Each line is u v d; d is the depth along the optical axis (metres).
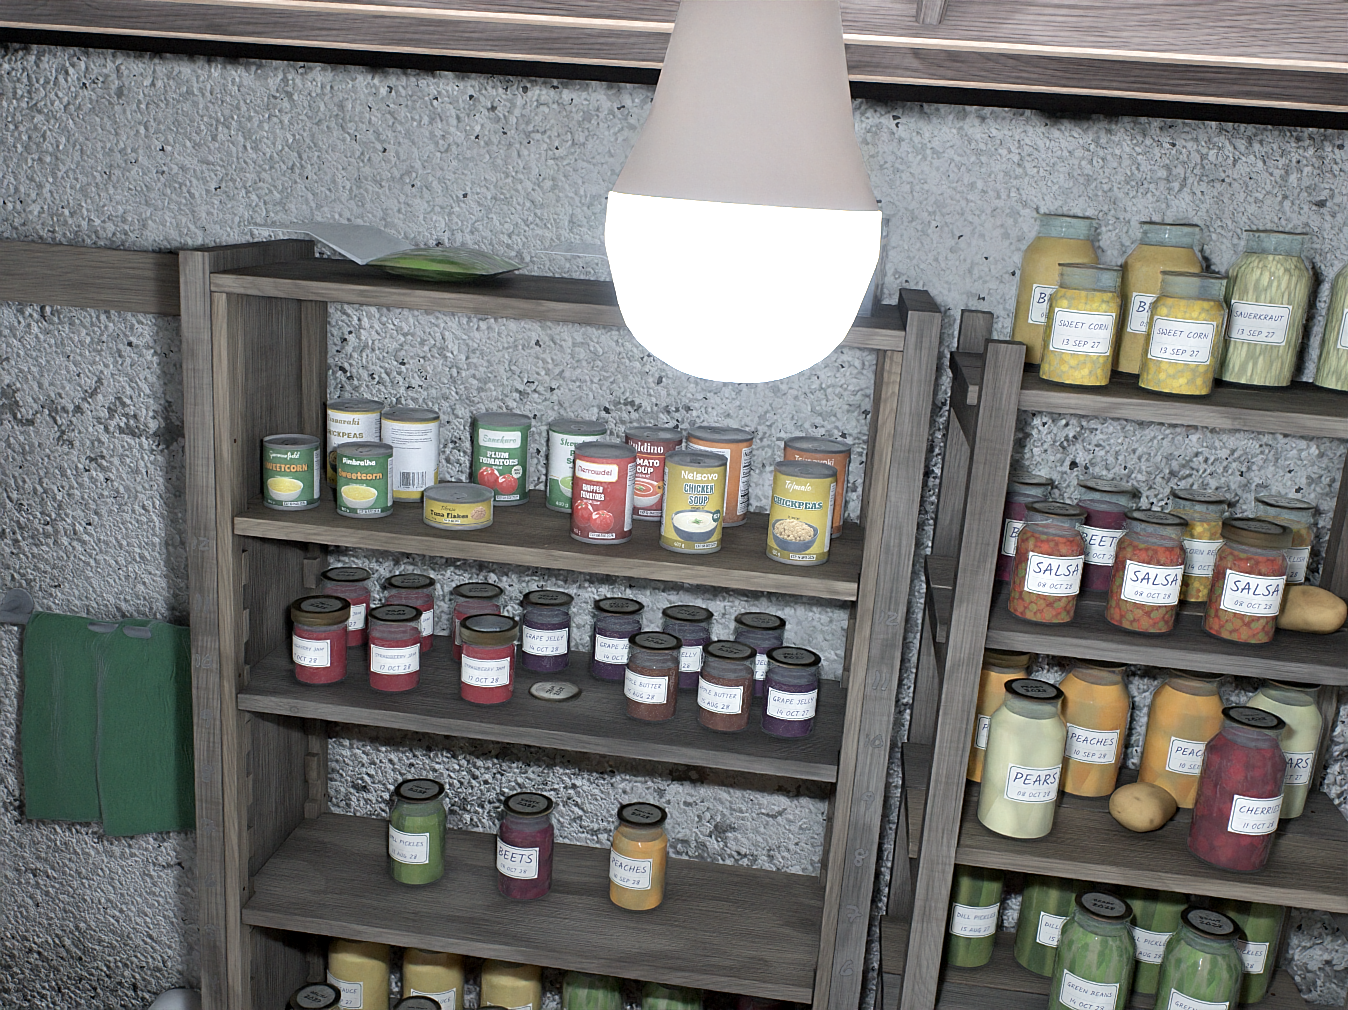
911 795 1.626
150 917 2.095
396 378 1.816
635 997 2.017
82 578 1.953
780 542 1.521
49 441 1.902
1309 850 1.559
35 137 1.798
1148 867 1.492
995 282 1.674
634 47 1.355
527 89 1.695
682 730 1.594
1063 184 1.633
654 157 0.267
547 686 1.690
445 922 1.691
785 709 1.574
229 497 1.543
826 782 1.881
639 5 0.959
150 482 1.897
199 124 1.763
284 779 1.841
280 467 1.577
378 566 1.882
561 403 1.793
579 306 1.428
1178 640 1.445
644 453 1.639
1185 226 1.472
